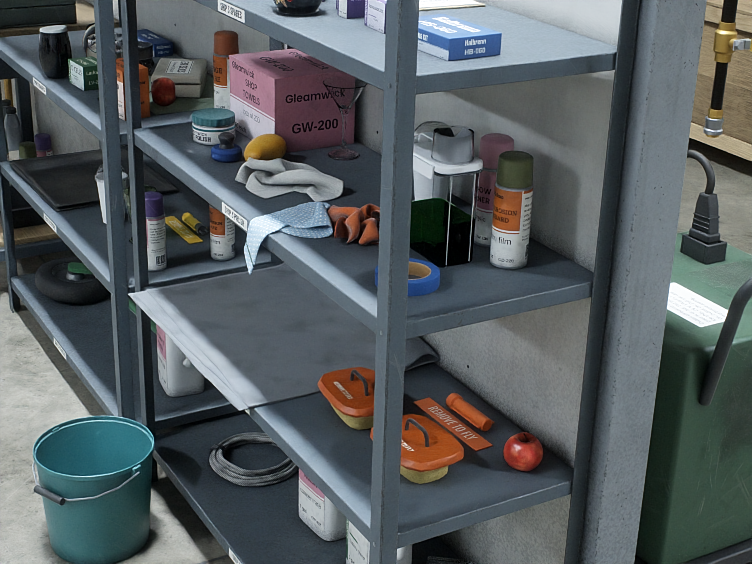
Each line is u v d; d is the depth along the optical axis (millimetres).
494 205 2214
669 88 2063
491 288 2157
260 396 2605
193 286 3106
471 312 2082
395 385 2050
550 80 2263
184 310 2979
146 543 3086
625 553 2435
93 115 3187
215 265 3352
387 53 1852
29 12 4073
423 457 2295
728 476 2678
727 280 2815
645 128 2068
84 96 3347
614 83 2055
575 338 2332
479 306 2088
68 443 3111
